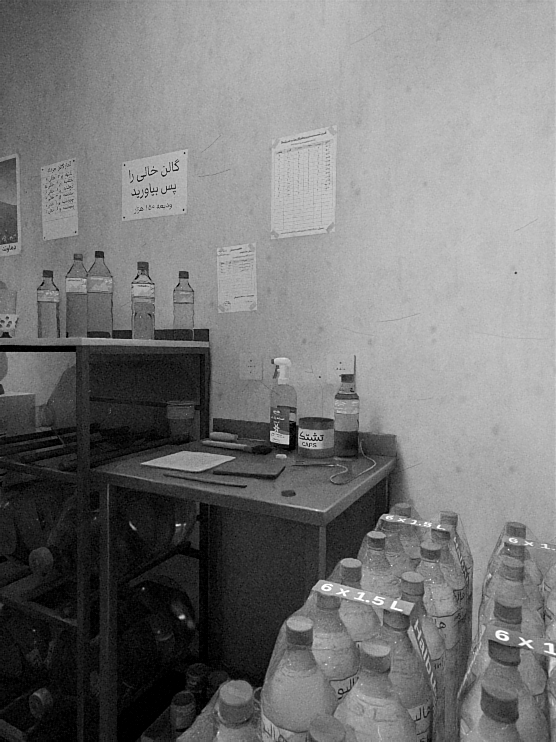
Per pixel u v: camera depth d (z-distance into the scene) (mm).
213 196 1563
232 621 1585
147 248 1707
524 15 1127
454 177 1210
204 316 1597
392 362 1301
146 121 1687
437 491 1256
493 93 1162
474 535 1217
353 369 1345
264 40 1454
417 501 1282
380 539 793
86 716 1178
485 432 1196
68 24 1855
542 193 1120
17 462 1276
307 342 1420
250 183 1495
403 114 1265
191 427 1640
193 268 1612
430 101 1232
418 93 1245
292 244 1432
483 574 1210
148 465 1150
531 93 1125
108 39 1759
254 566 1537
